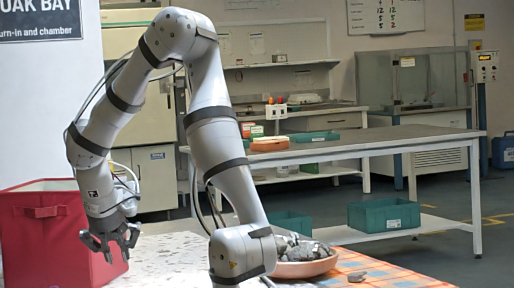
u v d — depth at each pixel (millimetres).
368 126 10259
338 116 9616
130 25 8372
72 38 3722
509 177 10351
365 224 6719
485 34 11090
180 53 1829
